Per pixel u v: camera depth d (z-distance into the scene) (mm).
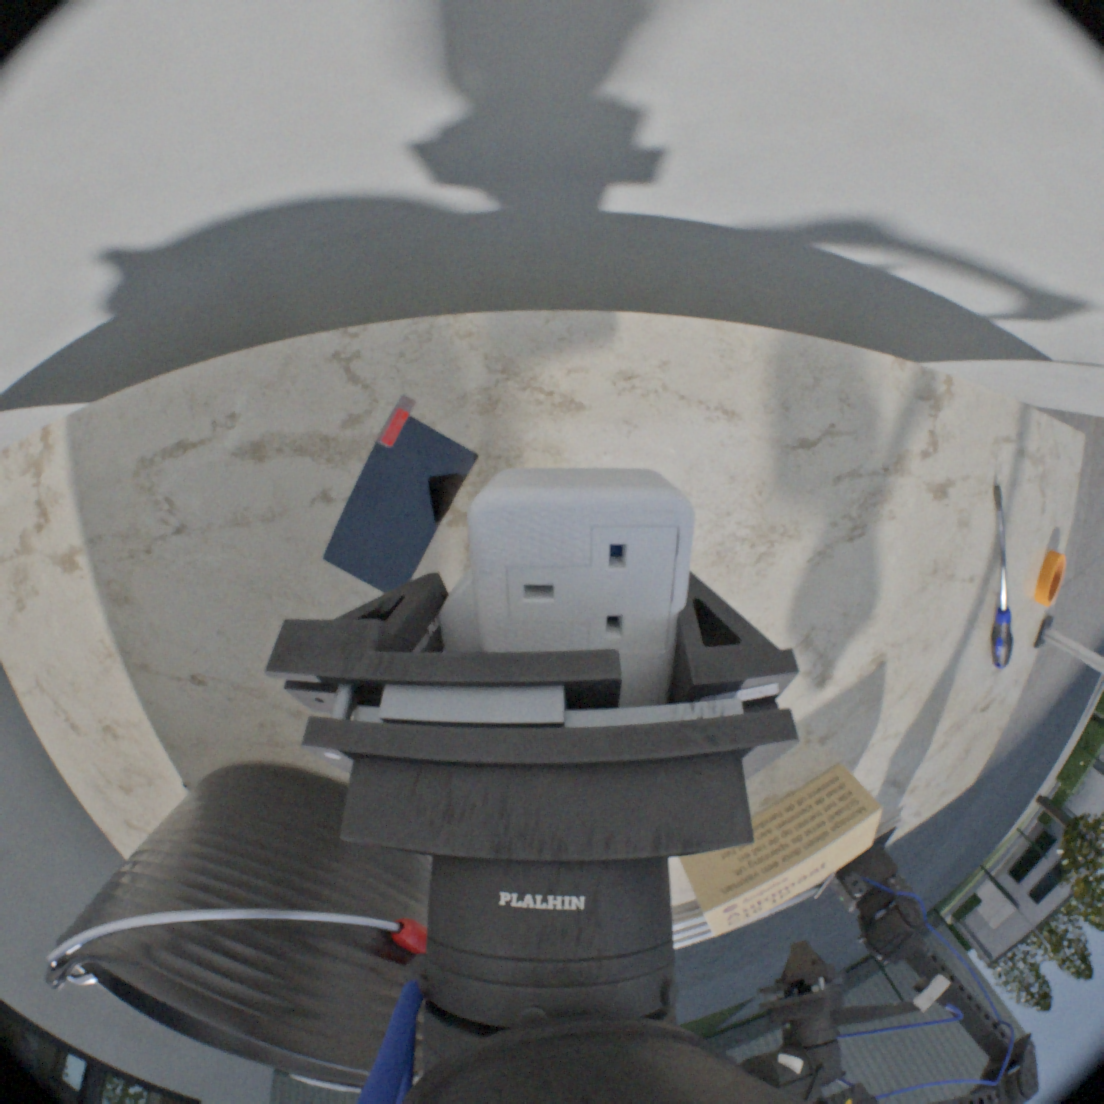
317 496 226
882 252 252
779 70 83
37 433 158
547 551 116
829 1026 173
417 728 77
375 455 225
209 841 171
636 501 110
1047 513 371
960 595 358
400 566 247
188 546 218
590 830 66
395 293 381
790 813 375
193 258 174
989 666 436
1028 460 327
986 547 347
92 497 189
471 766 75
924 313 399
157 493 202
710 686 106
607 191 218
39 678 210
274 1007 92
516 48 85
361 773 74
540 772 74
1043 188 68
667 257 346
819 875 345
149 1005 99
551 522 113
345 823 68
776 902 346
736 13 57
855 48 54
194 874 142
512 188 207
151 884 120
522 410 232
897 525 305
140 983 58
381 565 245
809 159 148
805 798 382
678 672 123
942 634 371
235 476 212
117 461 188
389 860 248
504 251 315
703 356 237
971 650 403
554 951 53
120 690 234
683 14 63
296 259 240
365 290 351
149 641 229
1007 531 351
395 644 102
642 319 225
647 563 117
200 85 50
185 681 244
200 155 89
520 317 215
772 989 227
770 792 386
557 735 75
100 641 219
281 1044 74
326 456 220
